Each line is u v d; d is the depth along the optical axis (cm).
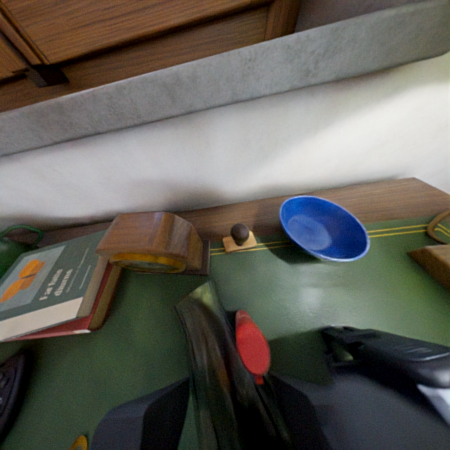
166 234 13.4
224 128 18.1
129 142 18.9
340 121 18.3
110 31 20.3
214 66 11.1
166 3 18.7
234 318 16.8
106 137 18.1
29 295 18.9
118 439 6.3
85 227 33.6
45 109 12.8
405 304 15.0
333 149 21.9
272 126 18.3
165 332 17.1
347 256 16.4
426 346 8.1
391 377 8.0
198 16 19.7
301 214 23.9
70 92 28.5
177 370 14.7
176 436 8.5
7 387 15.3
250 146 20.6
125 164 21.8
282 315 16.2
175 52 24.8
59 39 20.6
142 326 17.9
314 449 6.4
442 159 25.3
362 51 10.9
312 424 6.4
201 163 22.6
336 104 16.6
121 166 22.1
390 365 8.0
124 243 12.6
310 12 20.1
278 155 22.2
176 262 14.5
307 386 7.5
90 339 18.0
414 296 15.3
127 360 16.0
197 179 25.5
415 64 14.0
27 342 19.0
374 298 15.8
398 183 25.9
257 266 20.4
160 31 20.8
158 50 24.5
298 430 7.5
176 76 11.5
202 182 26.3
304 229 22.2
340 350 13.7
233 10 20.0
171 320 17.8
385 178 28.8
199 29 22.9
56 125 14.0
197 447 11.5
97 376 15.5
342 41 10.4
